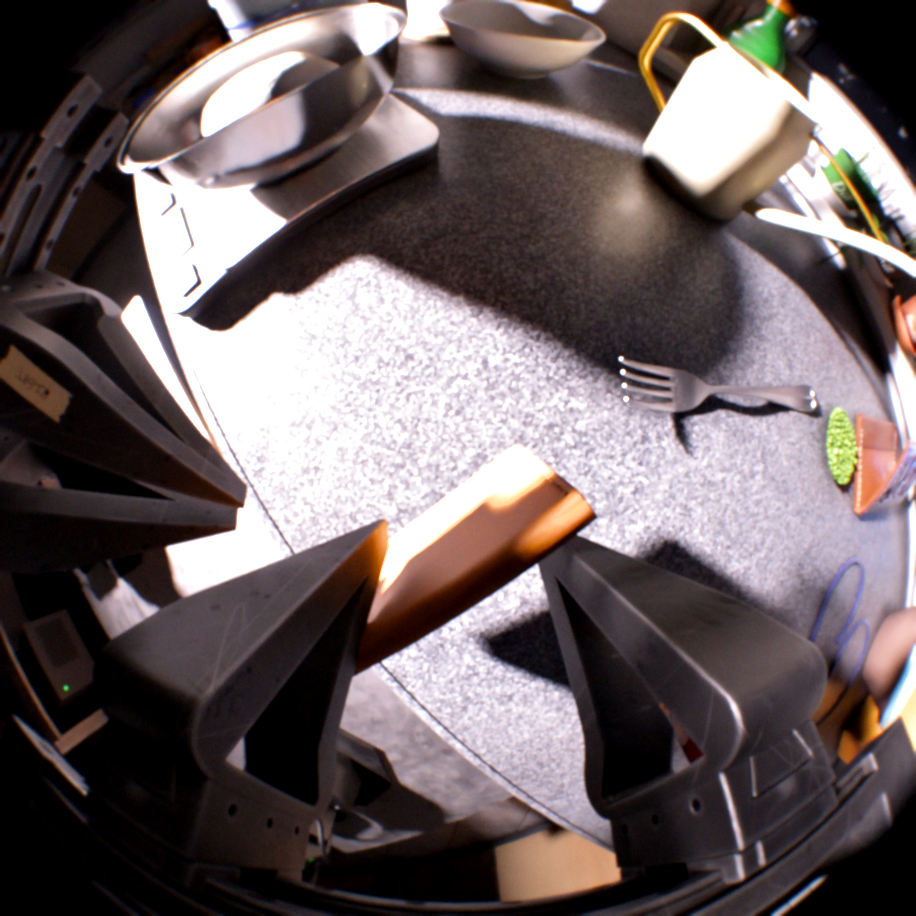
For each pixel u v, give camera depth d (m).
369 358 0.176
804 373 0.179
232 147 0.087
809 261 0.179
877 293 0.138
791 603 0.178
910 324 0.109
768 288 0.178
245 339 0.175
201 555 0.360
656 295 0.177
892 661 0.121
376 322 0.176
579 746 0.177
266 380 0.175
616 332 0.177
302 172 0.154
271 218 0.153
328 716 0.054
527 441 0.177
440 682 0.176
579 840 0.787
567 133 0.177
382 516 0.176
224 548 0.360
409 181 0.176
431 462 0.176
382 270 0.176
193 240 0.158
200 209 0.153
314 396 0.176
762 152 0.091
